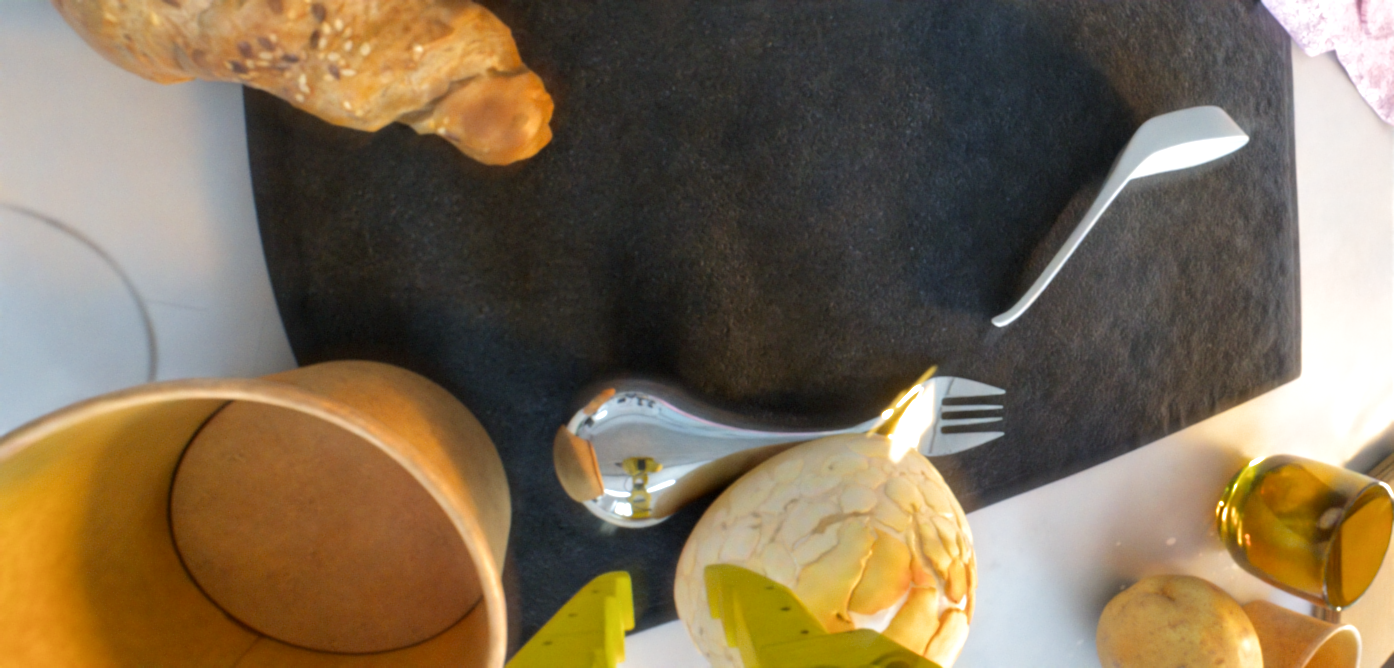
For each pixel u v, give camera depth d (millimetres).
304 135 81
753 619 89
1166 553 344
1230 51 329
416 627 98
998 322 239
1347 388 467
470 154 104
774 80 175
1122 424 305
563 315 137
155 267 61
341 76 72
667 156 153
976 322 243
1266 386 385
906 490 164
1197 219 325
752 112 172
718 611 104
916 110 213
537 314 131
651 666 159
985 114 234
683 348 159
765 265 181
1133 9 279
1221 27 322
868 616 139
